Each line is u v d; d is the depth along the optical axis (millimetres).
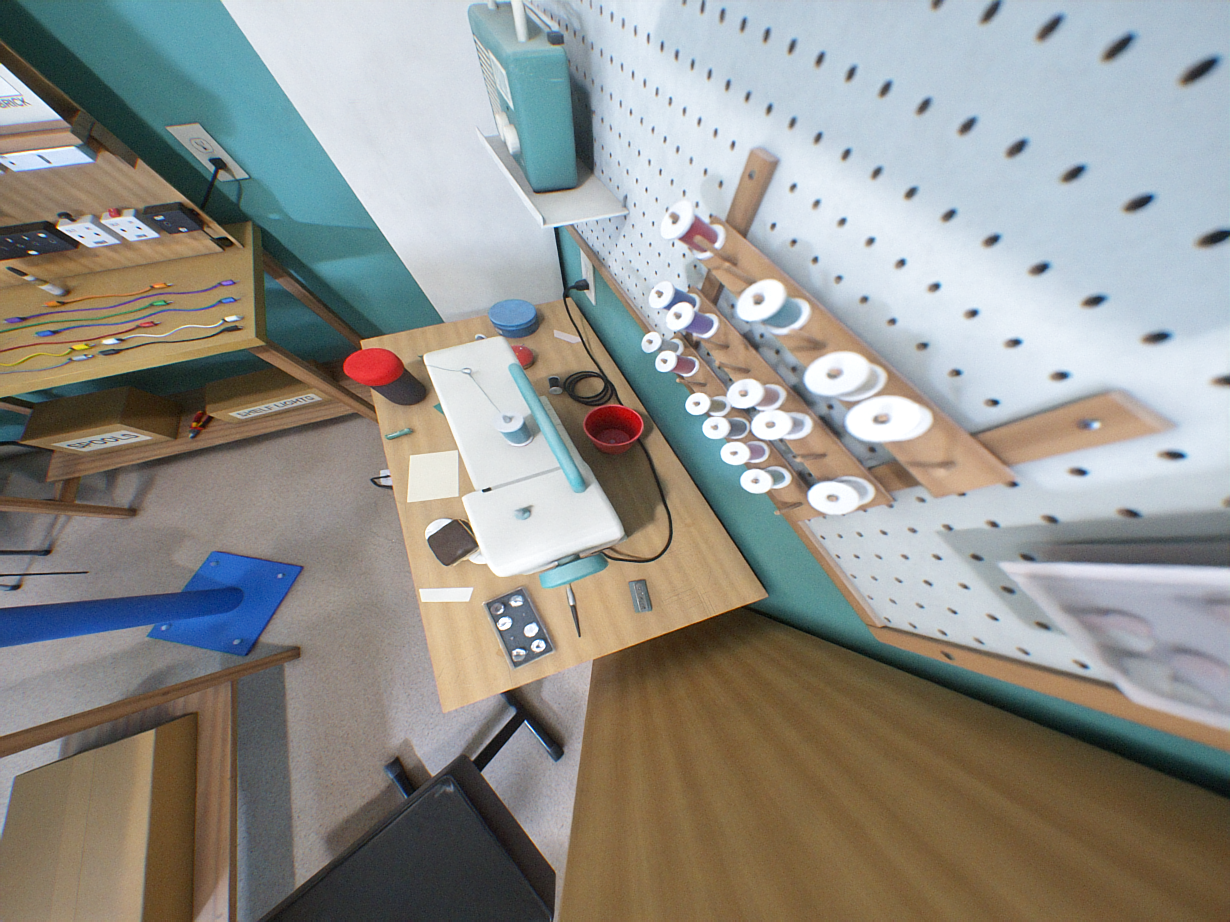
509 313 761
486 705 1057
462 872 500
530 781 976
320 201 949
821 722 283
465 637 509
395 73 455
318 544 1285
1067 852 151
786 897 167
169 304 772
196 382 1393
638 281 445
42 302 775
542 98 317
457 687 480
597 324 798
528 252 763
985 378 157
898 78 140
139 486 1393
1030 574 144
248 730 1029
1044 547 156
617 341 716
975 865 156
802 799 218
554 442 286
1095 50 100
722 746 293
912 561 241
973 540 195
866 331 198
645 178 330
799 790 225
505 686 481
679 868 198
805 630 504
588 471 320
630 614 523
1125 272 111
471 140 546
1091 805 165
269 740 1018
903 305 175
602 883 204
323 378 955
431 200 609
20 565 1249
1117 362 121
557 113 330
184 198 748
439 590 538
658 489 618
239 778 978
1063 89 107
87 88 668
